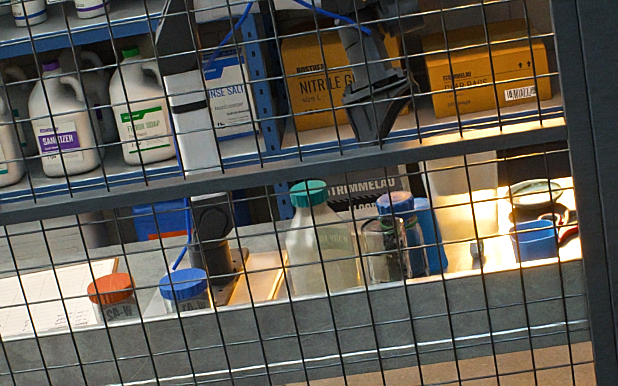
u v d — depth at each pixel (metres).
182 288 1.964
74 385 1.955
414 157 1.755
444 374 3.629
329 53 3.633
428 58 3.625
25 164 1.801
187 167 2.083
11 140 3.736
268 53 3.997
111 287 2.012
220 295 2.109
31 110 3.684
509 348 1.895
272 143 3.618
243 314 1.898
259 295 2.108
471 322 1.883
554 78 3.738
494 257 2.101
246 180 1.779
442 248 2.097
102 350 1.931
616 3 1.656
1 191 3.729
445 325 1.887
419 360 1.876
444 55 3.624
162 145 3.682
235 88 3.712
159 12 3.509
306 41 3.684
